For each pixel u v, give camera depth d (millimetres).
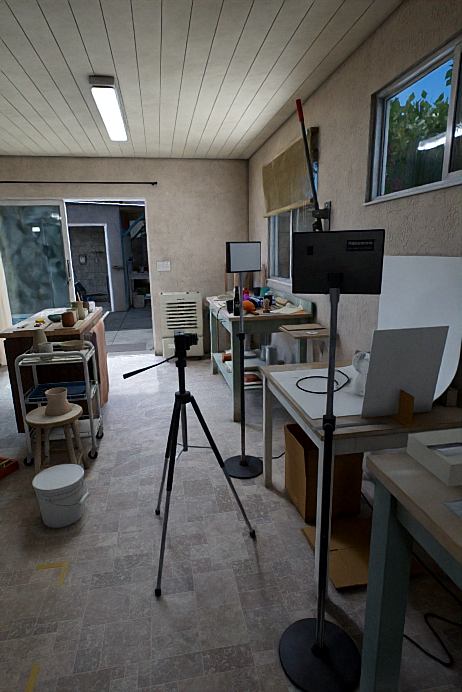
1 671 1369
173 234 5145
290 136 3504
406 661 1373
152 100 3038
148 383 4332
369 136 2253
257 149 4594
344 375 2068
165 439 3033
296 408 1667
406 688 1290
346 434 1430
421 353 1493
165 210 5061
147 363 5110
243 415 2525
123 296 9515
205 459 2730
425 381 1545
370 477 2471
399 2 1884
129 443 2982
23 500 2319
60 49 2253
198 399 3835
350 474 2070
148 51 2294
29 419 2307
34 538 2007
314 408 1650
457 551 666
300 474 2096
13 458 2799
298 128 3304
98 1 1828
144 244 12565
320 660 1360
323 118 2819
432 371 1533
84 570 1797
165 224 5100
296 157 3390
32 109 3172
